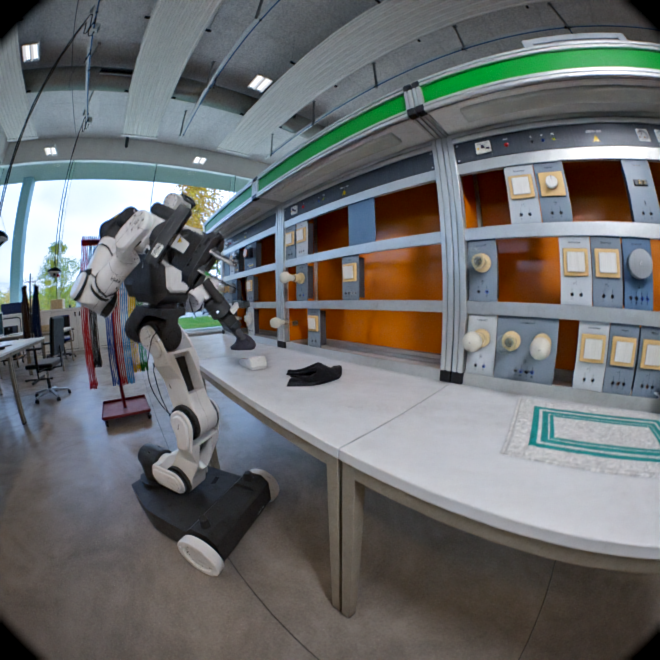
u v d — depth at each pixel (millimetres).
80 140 4285
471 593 572
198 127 6024
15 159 2741
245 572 734
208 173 8243
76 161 4523
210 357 1320
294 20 2723
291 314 1613
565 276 564
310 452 562
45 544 442
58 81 1639
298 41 3340
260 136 5994
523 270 845
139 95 3154
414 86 608
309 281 1413
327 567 795
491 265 732
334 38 2745
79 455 1226
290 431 613
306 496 1266
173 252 472
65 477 953
